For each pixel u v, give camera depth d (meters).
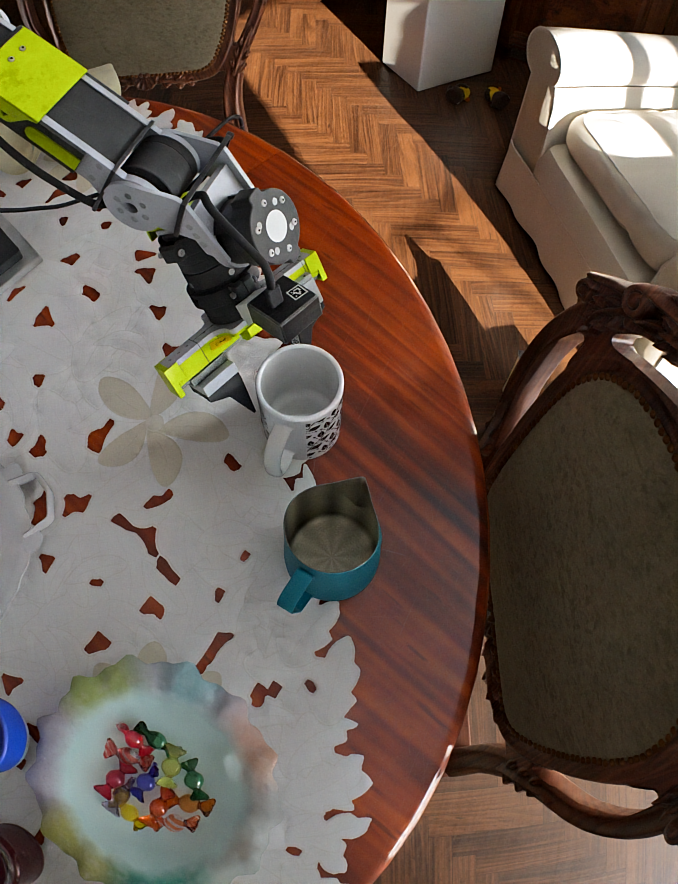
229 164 0.509
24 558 0.631
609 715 0.550
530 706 0.685
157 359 0.743
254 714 0.593
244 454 0.698
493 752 0.759
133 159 0.482
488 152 1.962
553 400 0.706
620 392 0.597
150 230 0.514
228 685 0.603
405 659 0.617
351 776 0.570
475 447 0.707
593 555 0.604
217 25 1.144
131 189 0.472
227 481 0.686
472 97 2.082
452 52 1.978
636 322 0.549
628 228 1.387
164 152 0.486
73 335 0.756
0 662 0.602
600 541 0.597
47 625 0.621
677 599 0.499
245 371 0.737
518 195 1.782
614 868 1.151
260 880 0.525
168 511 0.672
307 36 2.229
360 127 1.996
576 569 0.628
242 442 0.704
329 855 0.537
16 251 0.776
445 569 0.652
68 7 1.087
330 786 0.565
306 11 2.314
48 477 0.685
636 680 0.523
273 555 0.656
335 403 0.617
